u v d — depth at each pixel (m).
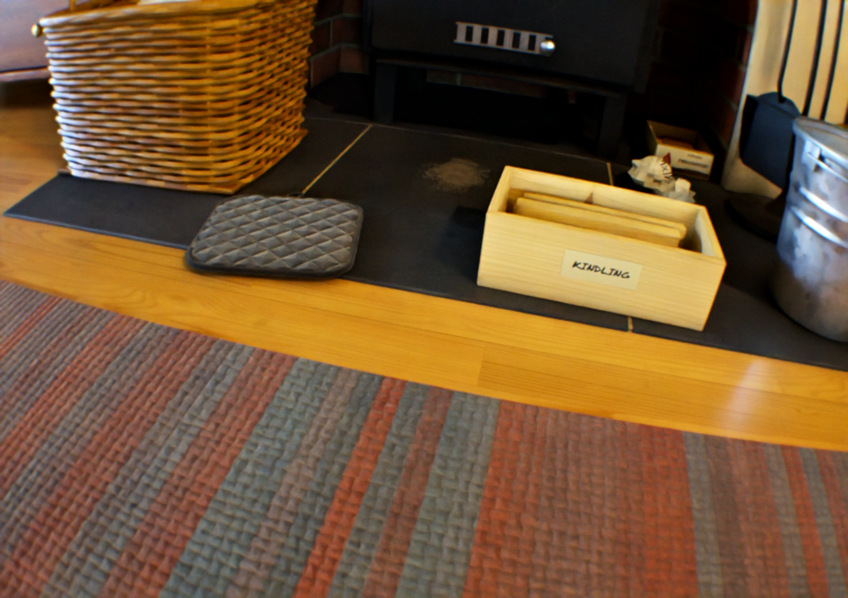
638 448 0.469
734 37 0.965
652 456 0.462
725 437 0.483
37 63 1.030
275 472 0.420
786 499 0.421
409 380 0.526
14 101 1.257
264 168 0.857
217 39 0.671
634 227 0.644
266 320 0.579
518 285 0.643
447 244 0.727
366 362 0.541
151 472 0.402
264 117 0.811
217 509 0.385
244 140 0.777
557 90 1.359
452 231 0.757
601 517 0.408
